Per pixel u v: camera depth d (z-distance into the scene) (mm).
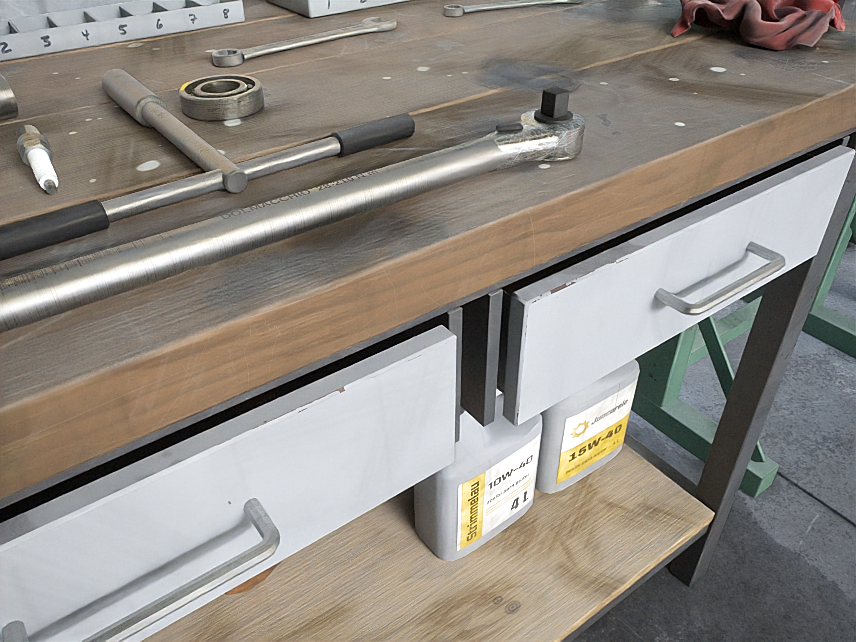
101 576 366
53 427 284
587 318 532
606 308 541
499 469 948
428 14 773
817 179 657
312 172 439
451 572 995
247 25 743
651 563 1004
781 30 642
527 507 1069
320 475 433
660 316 602
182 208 402
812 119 547
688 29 684
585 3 807
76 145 478
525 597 962
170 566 393
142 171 442
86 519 342
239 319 314
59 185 427
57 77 604
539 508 1084
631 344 596
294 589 976
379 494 481
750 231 626
